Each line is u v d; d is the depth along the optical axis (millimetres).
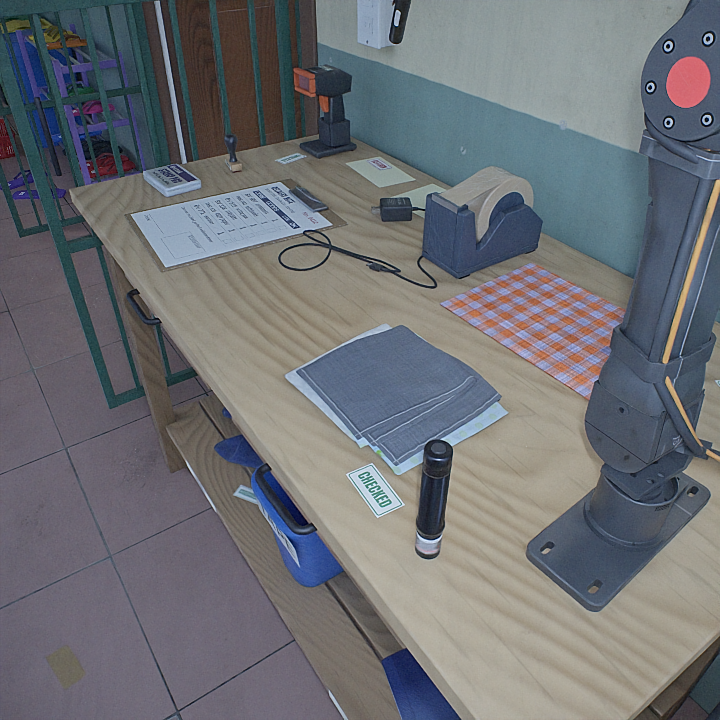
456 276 897
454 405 673
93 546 1409
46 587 1327
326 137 1294
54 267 2405
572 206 992
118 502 1508
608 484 517
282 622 1268
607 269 928
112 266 1226
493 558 536
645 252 419
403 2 589
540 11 915
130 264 935
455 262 888
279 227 1025
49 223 1392
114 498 1518
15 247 2535
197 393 1826
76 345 2009
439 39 1106
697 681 1017
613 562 521
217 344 778
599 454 517
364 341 744
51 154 1283
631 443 482
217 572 1359
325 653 1056
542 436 652
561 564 519
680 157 363
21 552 1394
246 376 729
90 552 1396
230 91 2759
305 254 961
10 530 1441
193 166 1248
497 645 475
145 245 977
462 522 566
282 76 1535
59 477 1570
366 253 964
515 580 519
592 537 541
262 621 1270
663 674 457
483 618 492
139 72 1343
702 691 1121
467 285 890
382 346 744
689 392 458
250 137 2933
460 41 1066
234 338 788
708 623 488
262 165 1252
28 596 1309
